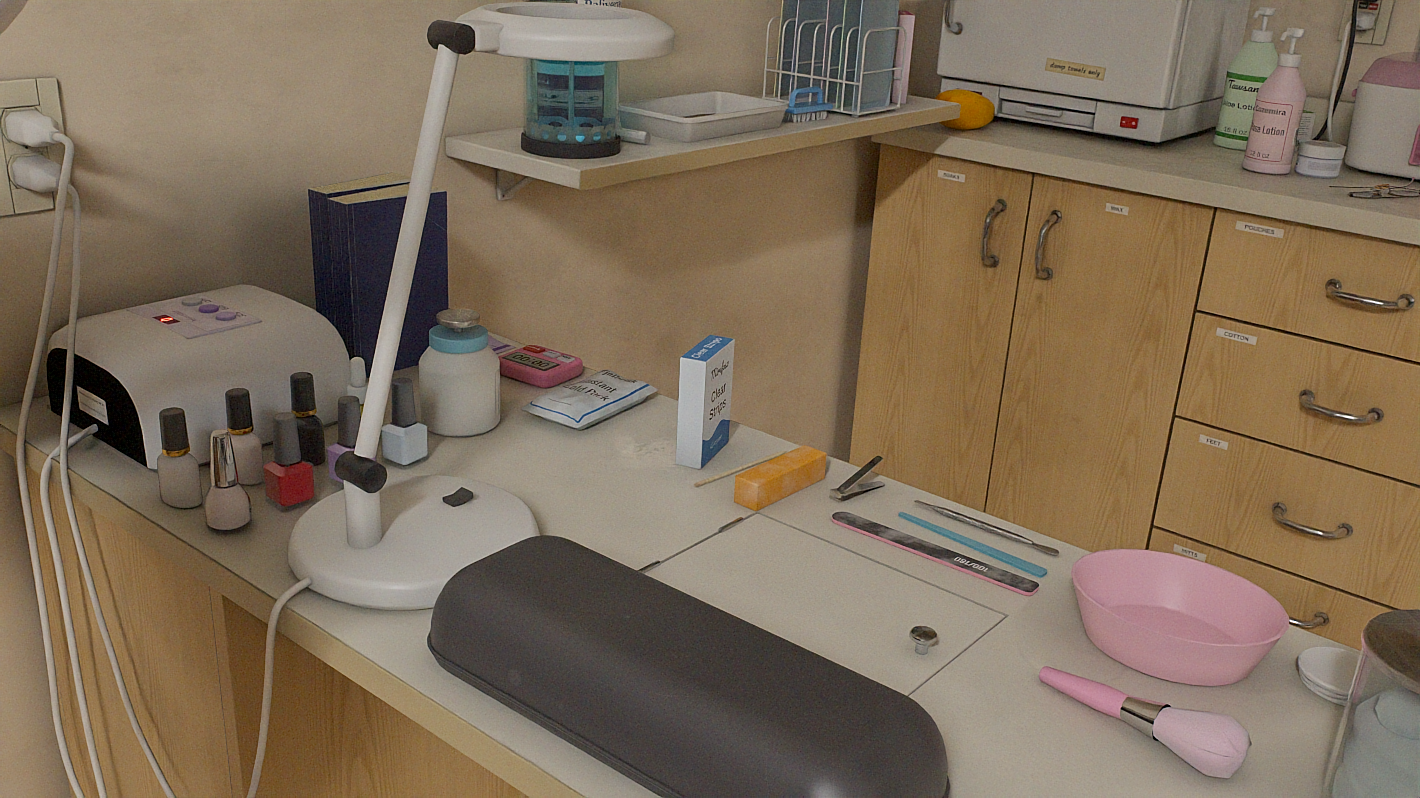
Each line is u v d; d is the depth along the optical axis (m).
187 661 1.043
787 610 0.908
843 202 2.155
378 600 0.870
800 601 0.920
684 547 0.985
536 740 0.755
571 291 1.701
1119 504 2.009
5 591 1.214
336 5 1.313
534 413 1.185
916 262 2.131
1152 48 1.919
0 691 1.238
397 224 1.245
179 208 1.242
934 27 2.225
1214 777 0.758
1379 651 0.688
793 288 2.110
